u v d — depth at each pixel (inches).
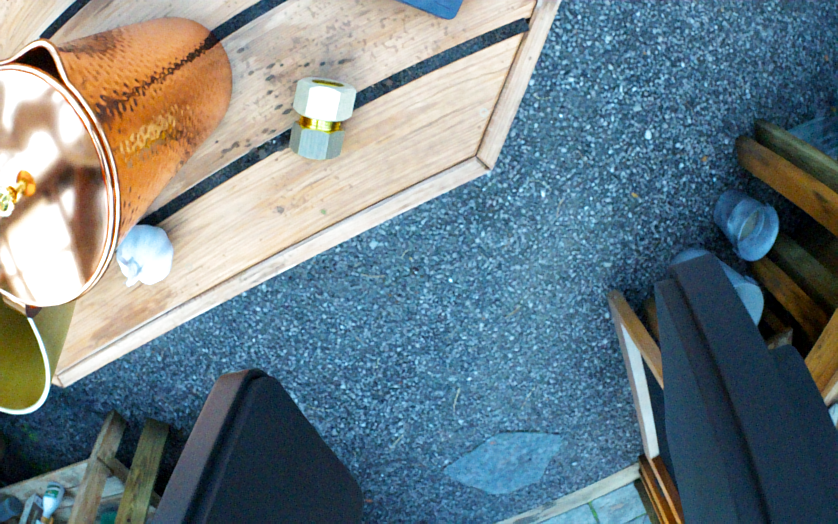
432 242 52.98
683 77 46.06
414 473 70.67
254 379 2.52
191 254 16.14
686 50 44.55
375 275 54.23
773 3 41.37
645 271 57.25
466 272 55.06
